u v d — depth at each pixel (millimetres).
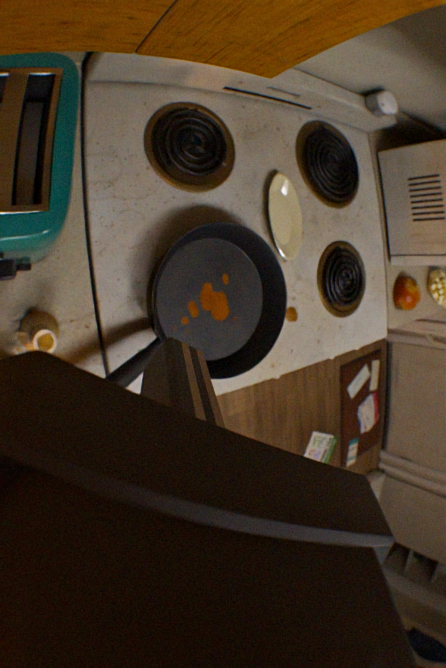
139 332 593
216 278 636
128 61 439
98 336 592
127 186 550
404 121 835
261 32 84
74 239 517
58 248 505
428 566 2815
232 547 53
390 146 928
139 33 79
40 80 301
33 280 491
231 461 68
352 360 2336
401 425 2520
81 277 531
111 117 514
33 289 492
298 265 761
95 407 59
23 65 272
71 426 52
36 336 405
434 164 735
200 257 615
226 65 107
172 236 604
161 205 586
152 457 58
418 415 2375
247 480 66
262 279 683
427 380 2276
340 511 73
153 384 119
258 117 666
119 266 562
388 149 922
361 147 850
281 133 702
